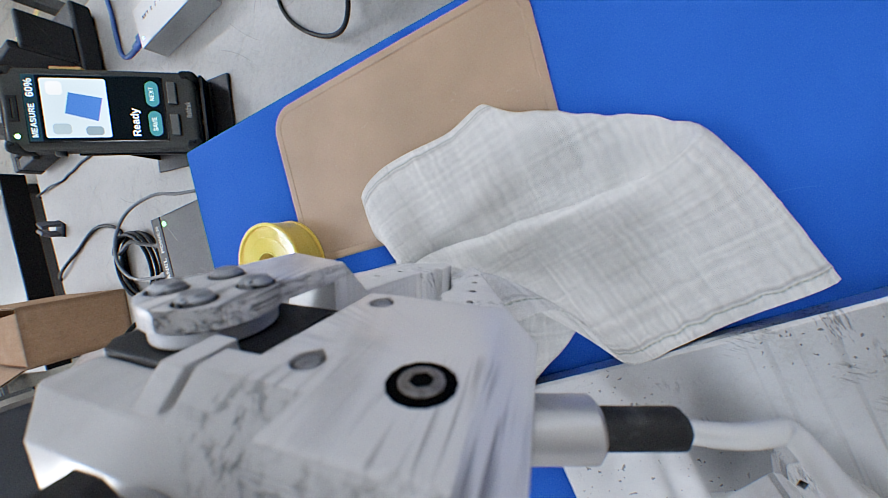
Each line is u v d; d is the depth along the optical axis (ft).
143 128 1.075
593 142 0.565
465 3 0.645
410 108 0.716
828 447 0.472
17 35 1.261
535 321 0.639
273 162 0.896
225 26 1.173
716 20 0.502
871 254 0.463
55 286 3.396
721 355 0.513
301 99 0.830
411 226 0.684
